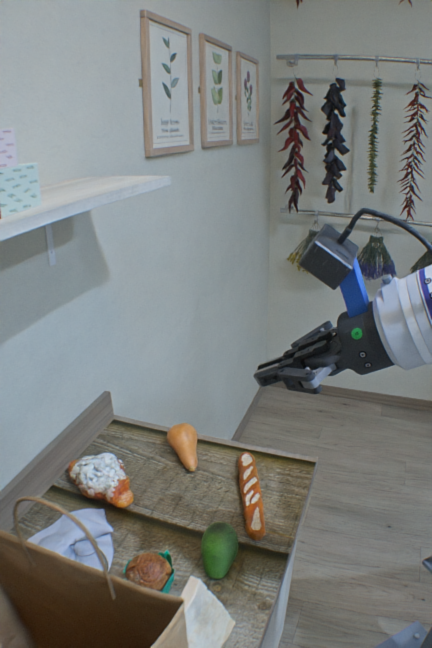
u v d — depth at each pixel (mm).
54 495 907
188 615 522
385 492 2086
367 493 2089
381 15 1906
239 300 2203
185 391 1699
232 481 955
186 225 1508
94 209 1013
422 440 2429
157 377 1456
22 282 829
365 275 2343
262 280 2579
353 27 1978
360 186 2318
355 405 2774
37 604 496
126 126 1074
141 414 1381
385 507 1996
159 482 953
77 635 497
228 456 1029
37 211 552
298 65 2154
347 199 2370
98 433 1109
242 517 861
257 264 2432
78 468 913
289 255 2460
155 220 1300
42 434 939
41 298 888
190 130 1390
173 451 1047
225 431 2276
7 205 532
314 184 2398
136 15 1006
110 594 404
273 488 932
